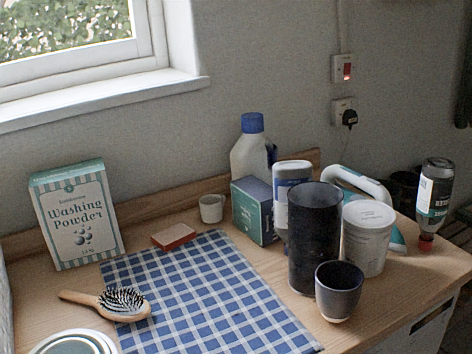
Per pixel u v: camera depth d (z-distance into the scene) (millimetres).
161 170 1019
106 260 883
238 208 936
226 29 955
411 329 737
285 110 1127
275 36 1024
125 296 720
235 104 1046
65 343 568
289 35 1041
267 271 809
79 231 837
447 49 1369
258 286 763
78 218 825
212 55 965
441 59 1371
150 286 787
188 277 807
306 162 767
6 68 953
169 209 1049
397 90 1313
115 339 661
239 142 976
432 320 777
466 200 1850
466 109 1451
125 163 966
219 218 998
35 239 904
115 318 679
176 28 1013
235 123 1068
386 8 1160
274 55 1044
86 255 866
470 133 1648
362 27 1144
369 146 1345
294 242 695
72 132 877
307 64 1103
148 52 1122
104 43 1056
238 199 922
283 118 1134
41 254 917
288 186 761
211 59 968
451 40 1363
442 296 706
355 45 1157
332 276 687
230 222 996
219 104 1025
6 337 583
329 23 1085
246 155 954
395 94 1315
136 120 939
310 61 1104
